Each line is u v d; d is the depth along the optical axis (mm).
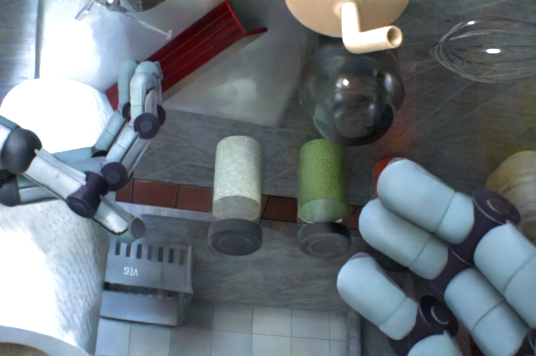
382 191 173
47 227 526
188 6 533
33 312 487
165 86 574
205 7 533
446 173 710
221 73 595
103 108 611
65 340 495
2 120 340
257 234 610
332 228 605
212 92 616
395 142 669
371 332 2616
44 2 527
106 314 2417
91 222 557
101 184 350
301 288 2579
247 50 572
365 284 187
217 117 644
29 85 598
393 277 2471
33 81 600
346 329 2768
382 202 175
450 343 182
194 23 543
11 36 558
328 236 603
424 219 170
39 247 515
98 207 349
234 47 542
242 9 535
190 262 2289
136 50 573
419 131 654
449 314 191
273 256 2376
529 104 616
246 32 526
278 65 586
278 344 2682
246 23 547
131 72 402
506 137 658
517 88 599
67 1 527
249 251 629
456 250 172
